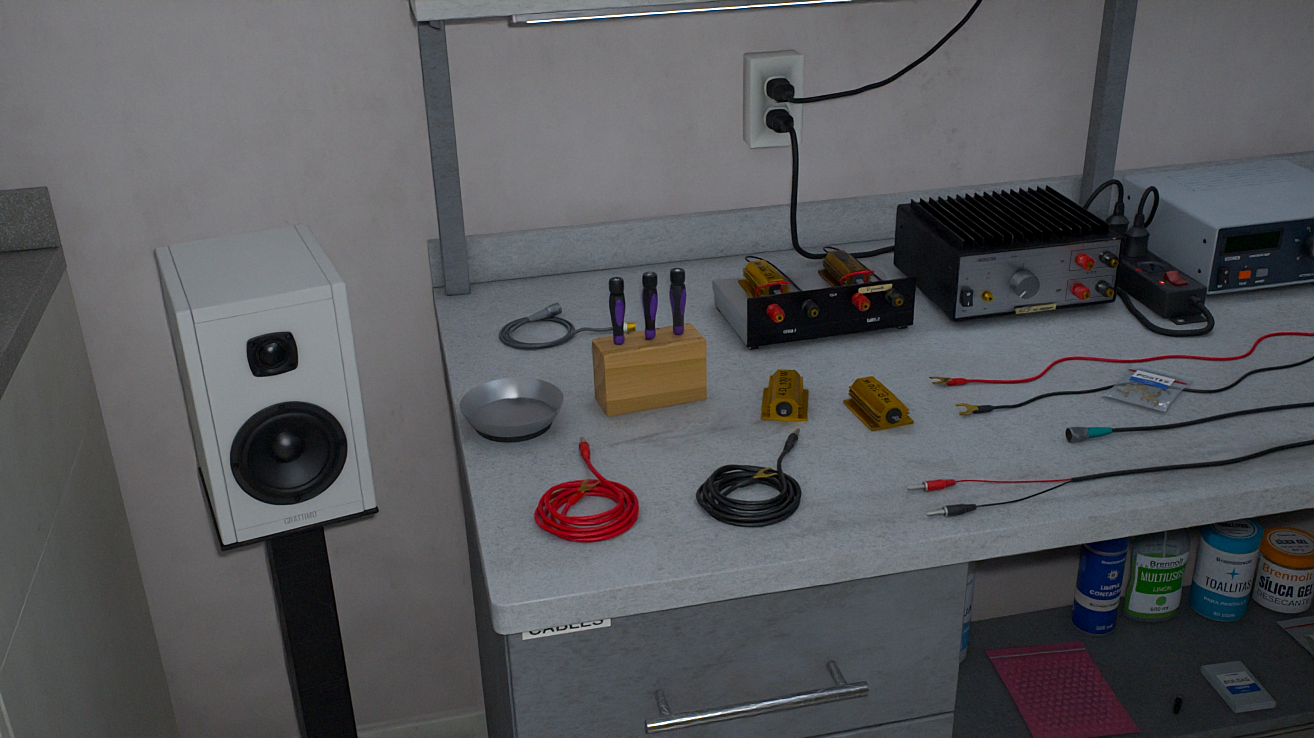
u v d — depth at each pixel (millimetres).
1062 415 1295
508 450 1259
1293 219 1517
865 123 1709
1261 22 1775
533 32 1562
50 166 1505
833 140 1709
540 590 1053
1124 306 1530
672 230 1671
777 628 1145
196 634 1815
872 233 1738
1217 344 1432
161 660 1789
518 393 1341
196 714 1872
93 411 1578
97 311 1590
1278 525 2189
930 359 1416
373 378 1709
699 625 1125
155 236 1566
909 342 1456
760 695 1175
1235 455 1218
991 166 1777
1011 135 1764
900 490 1176
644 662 1129
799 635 1154
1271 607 2031
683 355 1313
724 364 1417
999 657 1943
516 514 1156
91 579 1475
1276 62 1806
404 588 1858
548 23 1561
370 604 1857
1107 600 1957
